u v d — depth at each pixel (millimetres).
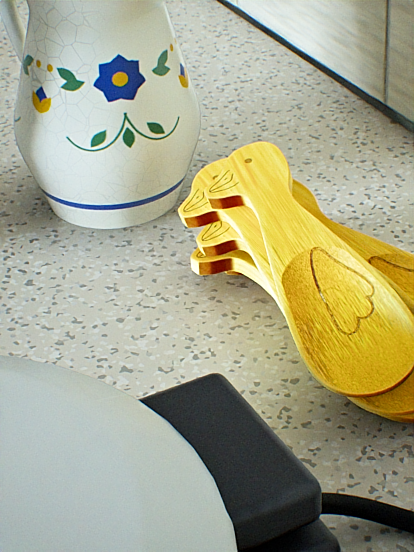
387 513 421
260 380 493
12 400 370
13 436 356
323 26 705
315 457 456
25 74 564
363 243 518
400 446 459
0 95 705
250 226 517
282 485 355
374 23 660
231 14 783
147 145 558
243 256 536
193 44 749
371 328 464
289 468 360
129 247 573
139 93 551
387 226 579
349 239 521
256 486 355
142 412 377
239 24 770
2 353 513
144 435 363
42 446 352
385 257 511
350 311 472
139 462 348
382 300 468
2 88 712
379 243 516
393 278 507
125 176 562
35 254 572
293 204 508
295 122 665
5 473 343
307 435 466
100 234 583
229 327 521
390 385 443
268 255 493
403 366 447
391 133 650
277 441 370
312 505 357
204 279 550
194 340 515
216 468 361
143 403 386
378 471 449
